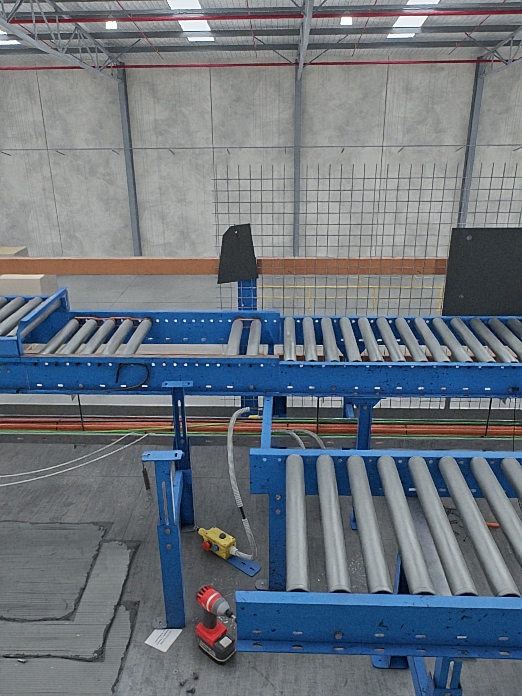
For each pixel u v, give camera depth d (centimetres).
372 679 180.5
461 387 224.0
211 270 281.6
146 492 269.7
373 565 122.8
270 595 116.4
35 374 229.6
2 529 246.3
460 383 223.4
